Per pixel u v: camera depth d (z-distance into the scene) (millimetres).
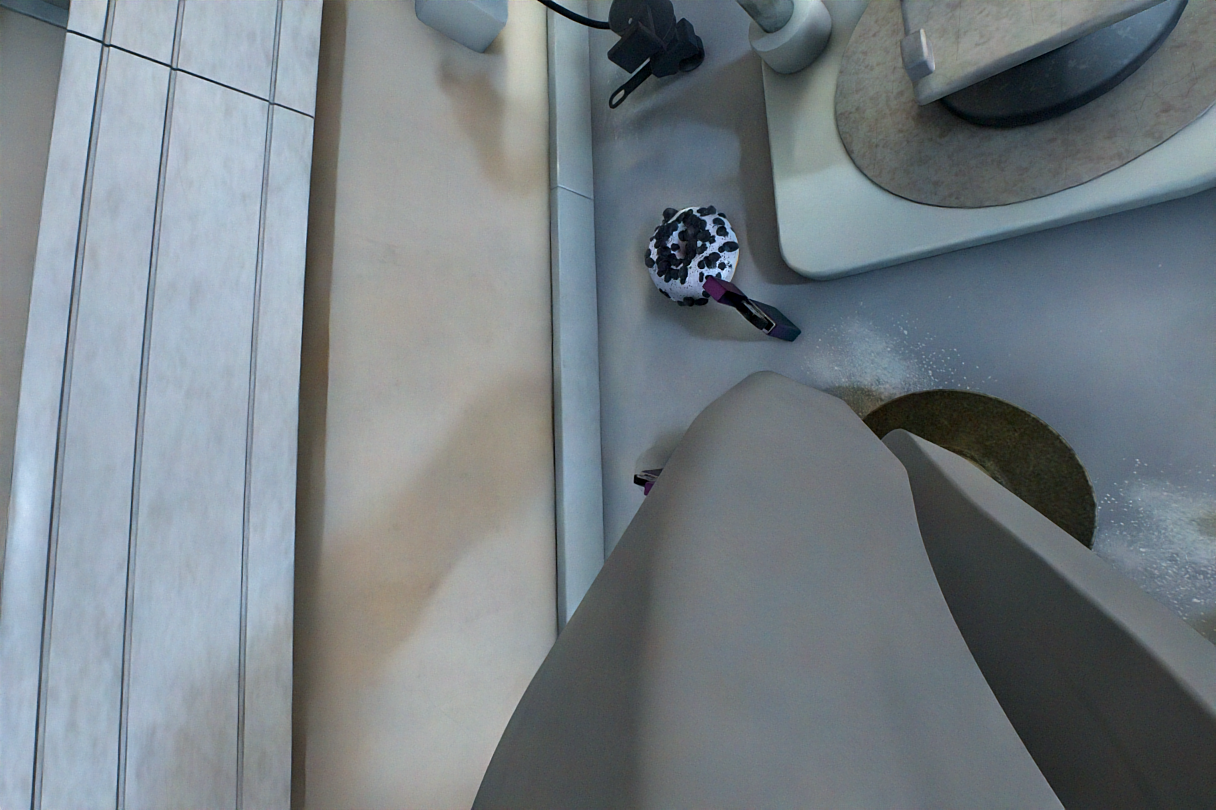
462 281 411
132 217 225
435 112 409
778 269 344
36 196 243
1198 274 195
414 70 400
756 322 301
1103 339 217
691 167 409
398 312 371
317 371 328
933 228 254
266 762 237
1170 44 190
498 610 401
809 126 310
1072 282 226
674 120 426
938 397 235
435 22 409
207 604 229
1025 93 214
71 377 206
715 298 308
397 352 367
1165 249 203
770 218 351
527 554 426
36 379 198
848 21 293
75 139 213
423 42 408
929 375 270
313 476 320
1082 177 209
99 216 217
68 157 211
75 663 196
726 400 62
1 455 226
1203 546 190
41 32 250
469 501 395
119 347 217
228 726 228
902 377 281
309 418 322
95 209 216
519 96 474
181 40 244
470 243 420
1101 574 53
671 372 414
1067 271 227
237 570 239
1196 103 184
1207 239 194
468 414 402
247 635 238
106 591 206
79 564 201
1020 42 184
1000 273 248
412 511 362
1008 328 244
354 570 330
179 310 234
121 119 225
